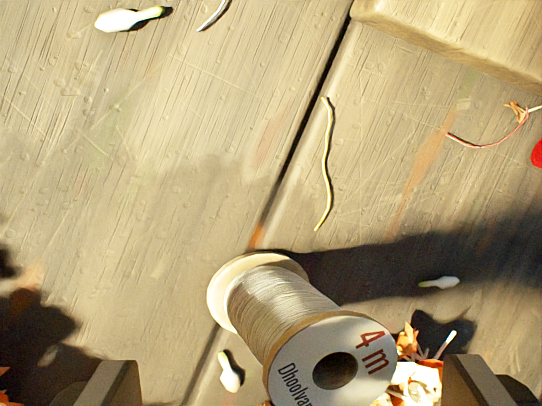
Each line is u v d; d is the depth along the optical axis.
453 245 0.213
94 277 0.170
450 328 0.224
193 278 0.181
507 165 0.211
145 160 0.165
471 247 0.216
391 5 0.158
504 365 0.240
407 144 0.194
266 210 0.191
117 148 0.162
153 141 0.165
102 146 0.160
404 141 0.193
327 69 0.183
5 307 0.164
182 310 0.183
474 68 0.189
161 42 0.158
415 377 0.192
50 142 0.155
